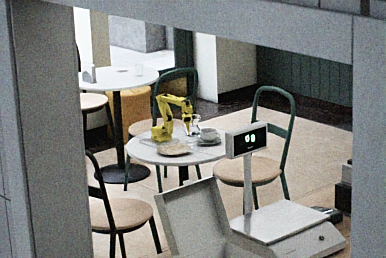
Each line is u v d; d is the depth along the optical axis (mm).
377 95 1278
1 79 2105
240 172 5404
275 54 8321
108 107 6974
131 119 7340
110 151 7236
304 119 7789
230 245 3193
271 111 8038
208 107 8226
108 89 6256
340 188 3631
